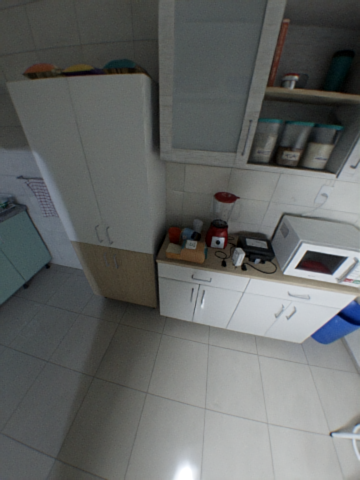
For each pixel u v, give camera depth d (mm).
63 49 862
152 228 1067
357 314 1365
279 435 1030
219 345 1487
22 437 968
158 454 957
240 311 1276
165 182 1216
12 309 1664
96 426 1042
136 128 720
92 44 830
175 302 1380
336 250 838
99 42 821
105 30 787
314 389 1230
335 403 1157
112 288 1565
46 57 896
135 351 1423
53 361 1326
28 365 1289
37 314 1639
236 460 943
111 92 655
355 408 1128
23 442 951
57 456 920
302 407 1145
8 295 1621
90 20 771
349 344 1451
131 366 1332
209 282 1090
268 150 774
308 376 1300
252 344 1499
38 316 1623
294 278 1008
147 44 795
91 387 1208
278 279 998
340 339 1540
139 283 1424
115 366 1326
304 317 1169
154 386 1234
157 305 1629
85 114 723
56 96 698
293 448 979
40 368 1280
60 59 893
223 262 1075
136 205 961
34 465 880
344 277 878
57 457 916
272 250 1085
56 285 1935
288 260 978
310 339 1540
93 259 1354
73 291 1881
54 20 789
